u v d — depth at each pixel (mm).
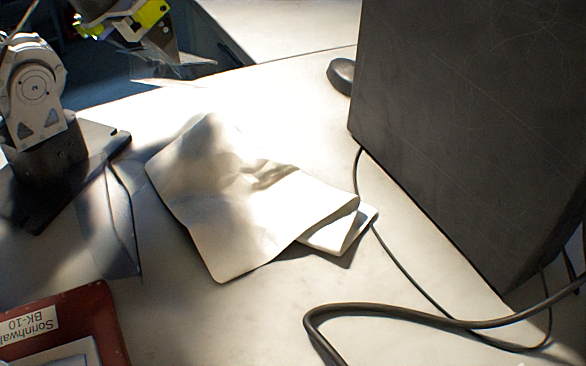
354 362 322
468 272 386
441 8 319
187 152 455
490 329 340
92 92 2082
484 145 329
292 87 613
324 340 312
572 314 347
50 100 388
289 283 375
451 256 400
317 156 502
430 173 406
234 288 370
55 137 416
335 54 695
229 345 330
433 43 343
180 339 331
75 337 303
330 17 818
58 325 309
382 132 460
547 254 342
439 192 401
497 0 266
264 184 443
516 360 317
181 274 378
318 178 475
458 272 386
